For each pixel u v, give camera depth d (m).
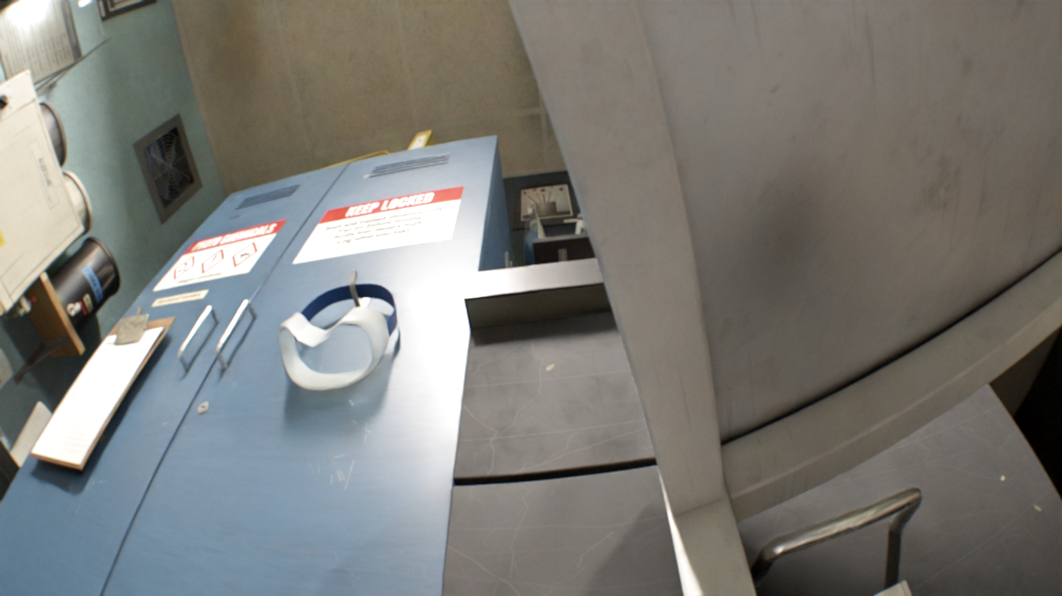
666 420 0.149
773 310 0.162
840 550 0.185
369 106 1.920
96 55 1.108
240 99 1.836
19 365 0.792
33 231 0.558
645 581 0.199
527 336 0.346
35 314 0.848
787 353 0.174
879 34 0.106
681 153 0.130
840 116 0.121
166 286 0.808
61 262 1.009
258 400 0.521
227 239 0.932
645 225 0.111
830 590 0.172
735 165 0.132
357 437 0.467
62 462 0.406
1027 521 0.147
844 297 0.160
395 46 1.788
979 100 0.112
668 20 0.110
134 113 1.372
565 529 0.227
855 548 0.183
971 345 0.156
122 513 0.380
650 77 0.092
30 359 0.841
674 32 0.112
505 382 0.313
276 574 0.344
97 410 0.486
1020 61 0.100
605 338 0.334
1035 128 0.113
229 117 1.875
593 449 0.264
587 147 0.100
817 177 0.133
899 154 0.127
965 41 0.101
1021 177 0.126
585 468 0.255
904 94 0.115
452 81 1.885
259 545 0.366
